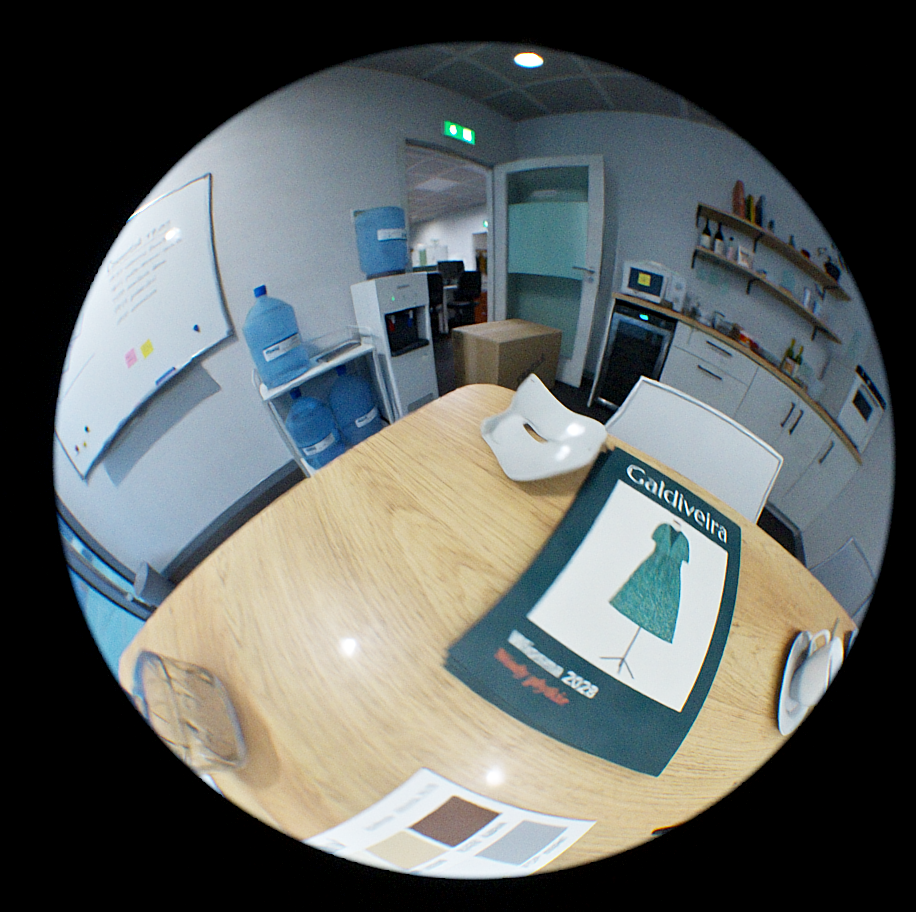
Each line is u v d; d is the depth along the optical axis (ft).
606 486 0.704
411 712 0.309
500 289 5.900
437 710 0.318
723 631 0.287
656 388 0.999
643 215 2.645
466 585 0.551
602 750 0.176
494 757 0.223
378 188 2.208
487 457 0.885
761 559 0.415
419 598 0.524
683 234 2.297
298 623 0.430
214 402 2.314
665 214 2.227
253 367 2.698
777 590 0.290
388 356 3.632
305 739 0.182
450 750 0.239
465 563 0.596
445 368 7.401
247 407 2.903
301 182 1.222
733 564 0.418
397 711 0.306
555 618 0.437
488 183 3.623
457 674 0.376
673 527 0.565
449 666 0.390
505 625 0.435
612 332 4.041
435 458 0.888
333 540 0.633
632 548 0.540
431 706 0.324
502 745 0.248
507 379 4.943
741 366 2.305
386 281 2.812
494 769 0.196
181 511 2.121
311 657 0.369
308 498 0.749
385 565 0.587
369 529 0.669
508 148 2.648
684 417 0.981
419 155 3.799
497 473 0.827
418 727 0.281
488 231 4.875
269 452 3.615
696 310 2.561
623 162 1.691
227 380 2.383
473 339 4.691
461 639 0.414
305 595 0.494
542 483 0.788
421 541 0.644
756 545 0.465
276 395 2.507
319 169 1.212
